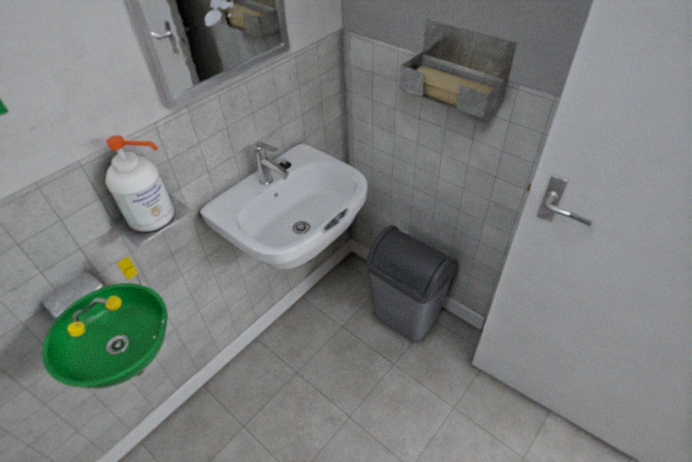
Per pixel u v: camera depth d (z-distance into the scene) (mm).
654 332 1291
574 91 1026
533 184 1239
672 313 1219
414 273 1772
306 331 2130
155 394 1760
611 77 963
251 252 1376
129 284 1237
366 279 2333
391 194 1977
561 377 1661
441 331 2104
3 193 1027
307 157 1666
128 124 1179
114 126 1153
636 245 1162
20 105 974
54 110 1029
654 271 1176
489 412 1835
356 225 2307
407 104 1624
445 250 1952
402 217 2019
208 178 1466
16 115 977
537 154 1394
